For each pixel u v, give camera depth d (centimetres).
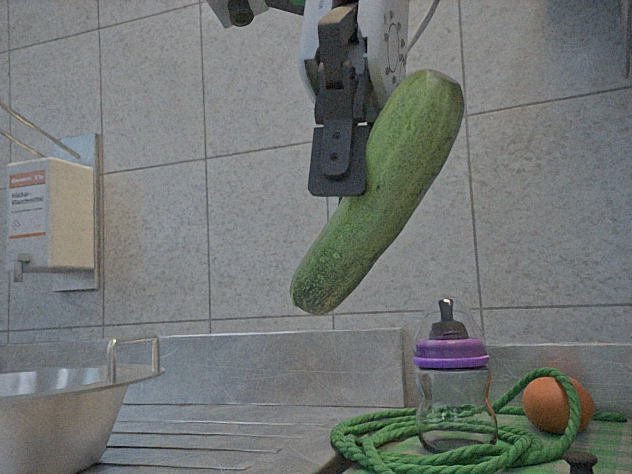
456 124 30.5
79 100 104.5
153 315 94.9
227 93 93.1
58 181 93.3
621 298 69.9
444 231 78.2
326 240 35.5
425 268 78.7
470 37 79.2
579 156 72.8
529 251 74.0
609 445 54.5
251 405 84.6
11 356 102.5
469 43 79.2
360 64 34.5
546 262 73.2
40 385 68.4
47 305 103.3
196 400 88.1
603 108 72.4
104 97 102.5
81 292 100.8
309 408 79.6
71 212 95.0
